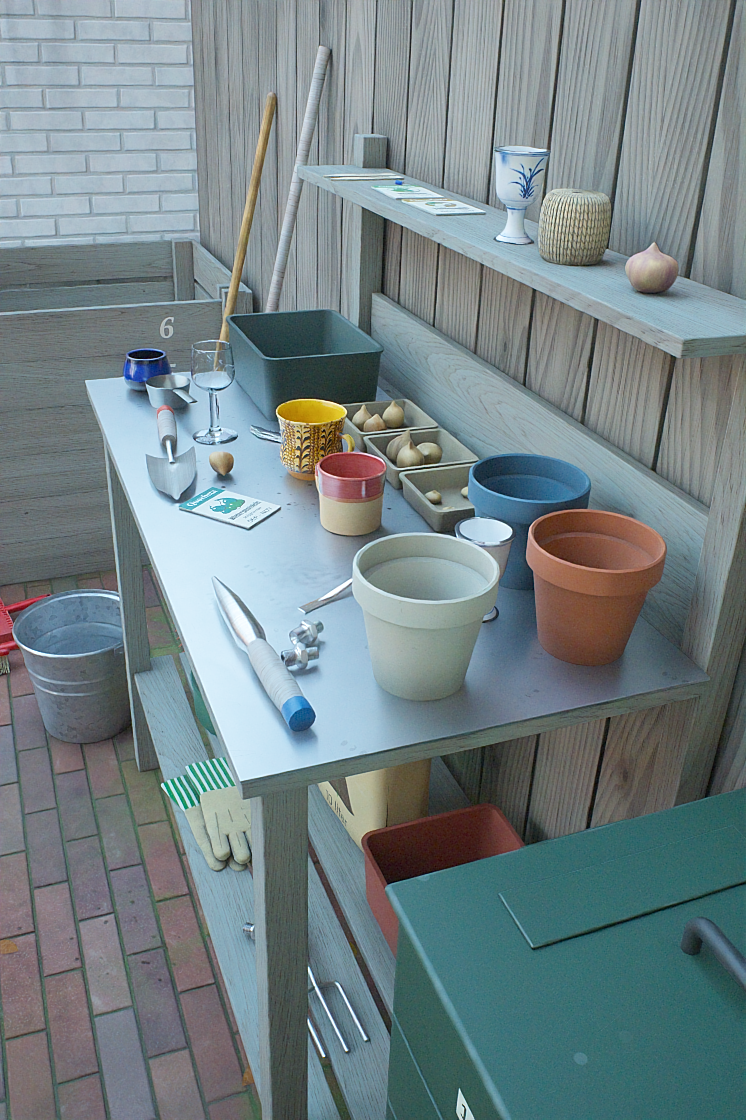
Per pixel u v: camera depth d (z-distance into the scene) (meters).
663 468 1.134
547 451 1.321
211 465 1.417
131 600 1.947
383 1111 1.222
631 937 0.785
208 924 1.473
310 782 0.891
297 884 0.960
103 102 3.003
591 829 0.933
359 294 1.829
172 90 3.057
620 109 1.110
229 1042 1.583
